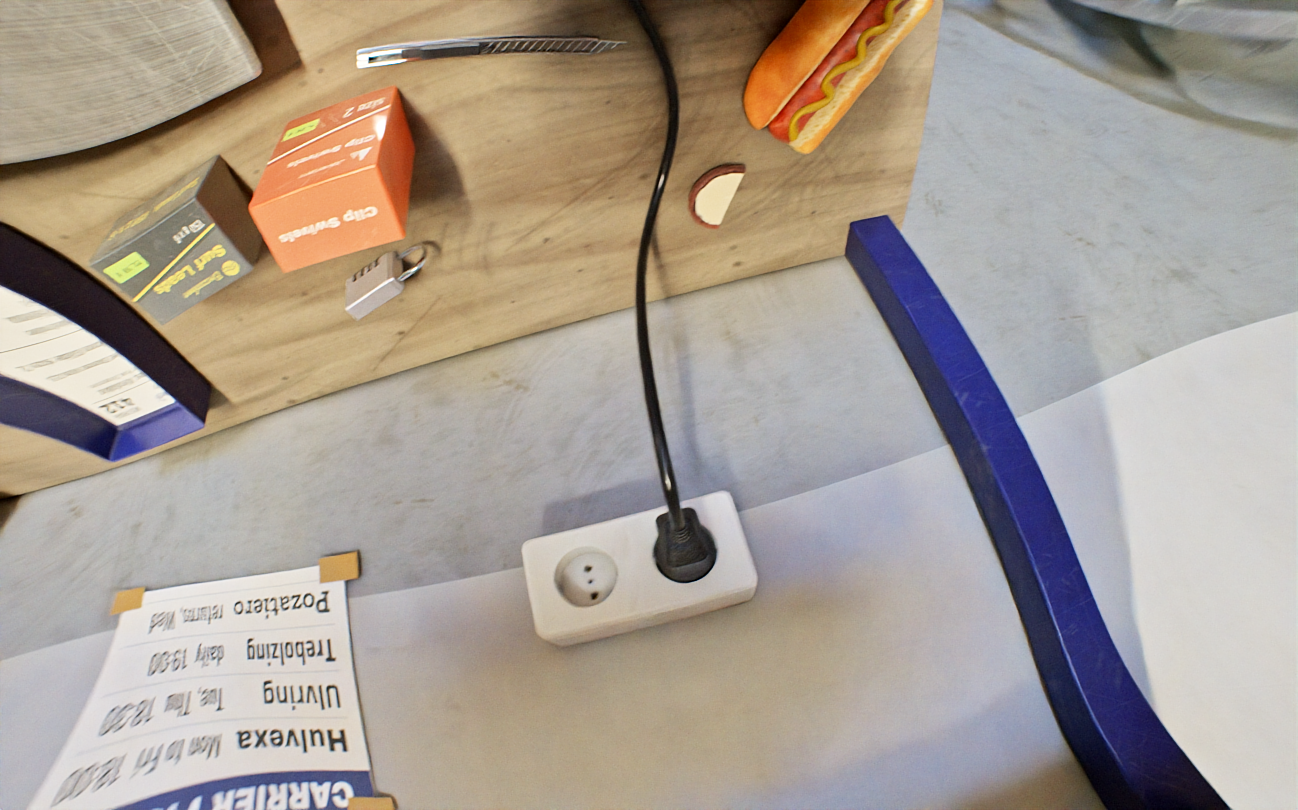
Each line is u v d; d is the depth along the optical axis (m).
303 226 0.256
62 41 0.182
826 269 0.511
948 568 0.358
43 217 0.269
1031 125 0.612
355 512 0.439
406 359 0.494
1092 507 0.356
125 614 0.396
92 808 0.316
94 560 0.437
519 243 0.421
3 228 0.266
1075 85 0.669
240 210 0.301
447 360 0.509
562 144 0.360
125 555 0.436
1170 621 0.299
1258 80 0.628
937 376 0.399
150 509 0.464
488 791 0.313
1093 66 0.700
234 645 0.374
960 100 0.648
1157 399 0.390
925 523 0.379
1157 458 0.363
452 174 0.357
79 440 0.395
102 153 0.250
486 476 0.443
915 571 0.362
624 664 0.357
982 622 0.333
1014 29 0.782
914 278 0.438
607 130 0.359
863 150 0.414
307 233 0.260
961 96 0.653
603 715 0.339
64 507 0.480
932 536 0.373
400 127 0.296
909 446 0.412
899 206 0.473
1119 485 0.360
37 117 0.200
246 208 0.309
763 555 0.385
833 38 0.283
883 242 0.461
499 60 0.299
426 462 0.456
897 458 0.408
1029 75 0.687
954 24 0.790
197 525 0.447
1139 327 0.432
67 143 0.210
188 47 0.193
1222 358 0.400
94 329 0.304
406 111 0.309
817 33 0.285
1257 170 0.528
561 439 0.453
